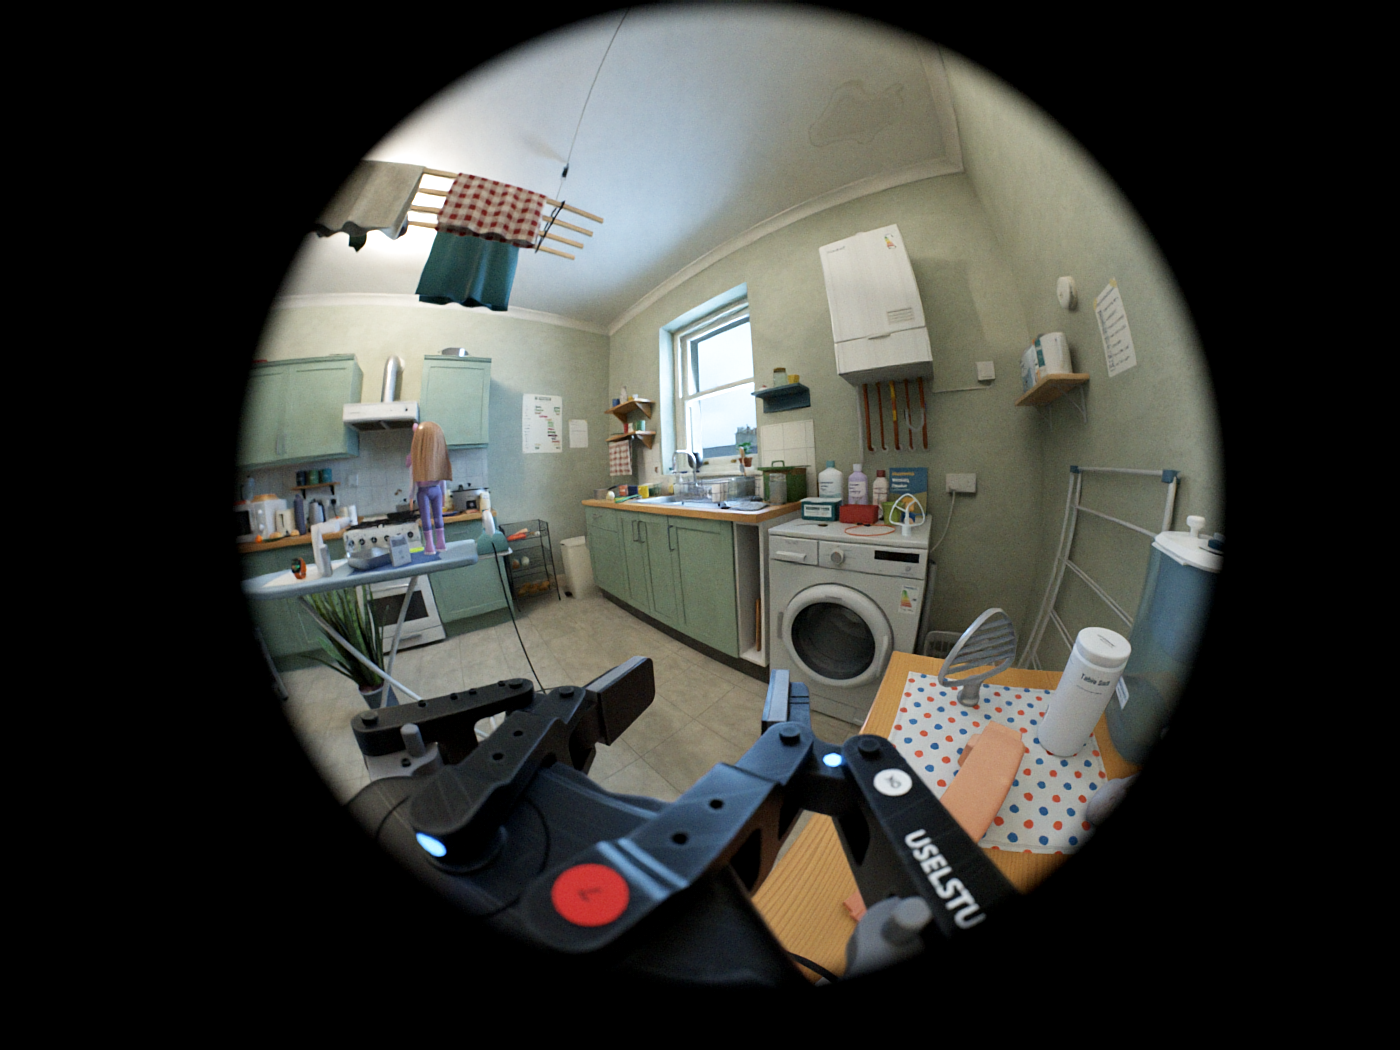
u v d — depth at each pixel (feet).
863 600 2.910
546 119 1.623
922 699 1.020
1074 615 1.574
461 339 5.776
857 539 3.004
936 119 1.539
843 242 3.374
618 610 7.186
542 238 3.005
